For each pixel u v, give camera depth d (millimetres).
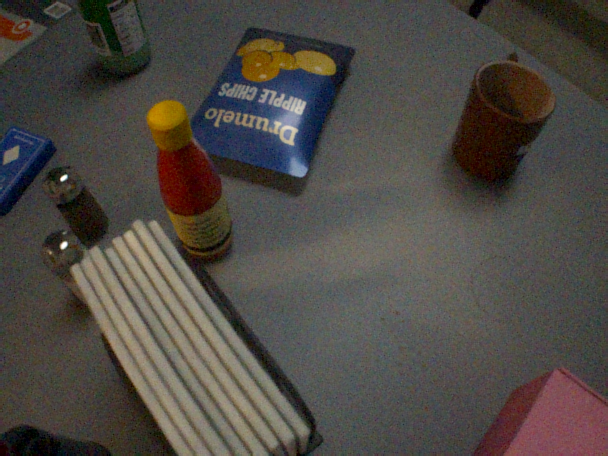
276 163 452
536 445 282
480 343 393
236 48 537
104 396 370
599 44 1710
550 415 292
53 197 372
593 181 477
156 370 235
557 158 492
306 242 440
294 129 457
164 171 324
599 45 1712
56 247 339
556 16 1790
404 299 413
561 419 290
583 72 1640
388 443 354
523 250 436
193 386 234
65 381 375
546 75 558
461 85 543
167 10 617
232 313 300
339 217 453
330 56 513
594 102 538
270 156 453
